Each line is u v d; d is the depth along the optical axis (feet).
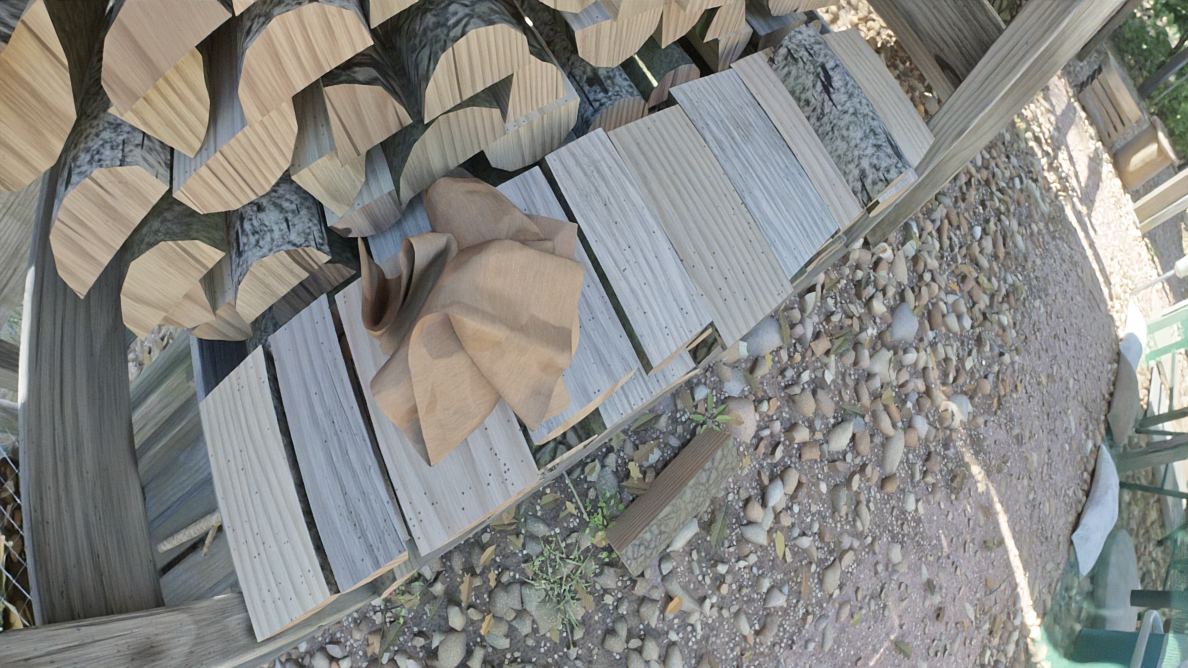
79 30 0.329
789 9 1.343
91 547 0.492
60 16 0.265
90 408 0.600
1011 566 2.040
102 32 0.518
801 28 1.244
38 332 0.466
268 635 0.808
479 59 0.873
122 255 0.624
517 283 0.805
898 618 1.947
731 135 1.245
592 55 1.127
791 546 2.075
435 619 1.886
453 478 0.948
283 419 0.989
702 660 1.903
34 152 0.321
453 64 0.839
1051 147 3.408
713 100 1.277
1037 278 2.702
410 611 1.885
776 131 1.270
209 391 1.170
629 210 1.146
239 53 0.587
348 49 0.683
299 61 0.629
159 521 1.539
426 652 1.843
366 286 0.782
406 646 1.840
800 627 1.943
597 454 2.109
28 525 0.349
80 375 0.586
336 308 1.318
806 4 1.434
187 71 0.491
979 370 2.448
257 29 0.539
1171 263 3.710
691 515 1.924
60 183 0.425
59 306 0.545
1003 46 0.924
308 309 1.017
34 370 0.440
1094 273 2.941
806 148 1.266
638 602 1.956
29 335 0.438
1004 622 1.954
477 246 0.778
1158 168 3.049
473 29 0.799
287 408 0.950
